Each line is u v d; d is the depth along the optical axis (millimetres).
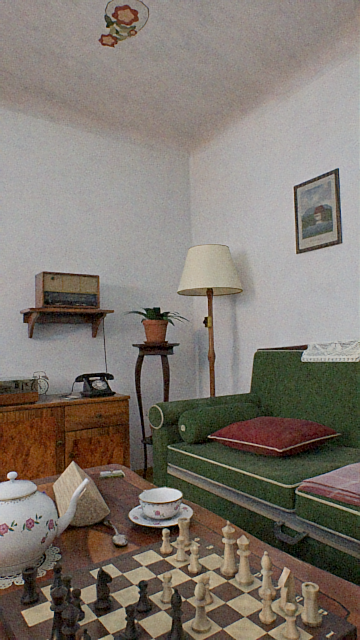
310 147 2422
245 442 1735
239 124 2921
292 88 2526
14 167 2646
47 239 2735
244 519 1573
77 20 2028
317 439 1744
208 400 2259
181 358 3248
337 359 2050
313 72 2392
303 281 2456
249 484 1556
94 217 2922
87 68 2377
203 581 605
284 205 2581
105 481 1210
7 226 2604
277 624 555
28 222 2675
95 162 2949
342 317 2238
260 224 2752
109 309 2944
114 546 816
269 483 1474
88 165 2919
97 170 2953
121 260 3016
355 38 2153
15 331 2594
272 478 1475
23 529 705
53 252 2751
